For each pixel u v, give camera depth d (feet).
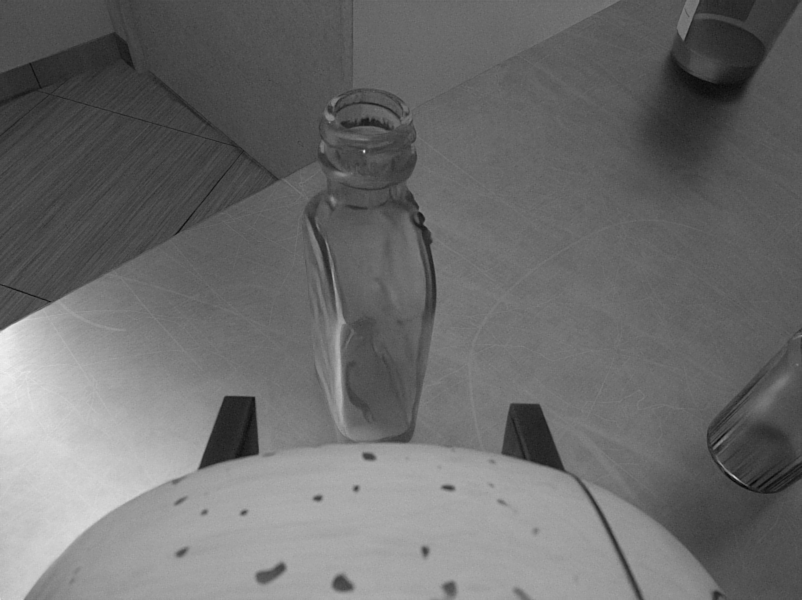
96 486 0.607
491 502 0.172
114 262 4.558
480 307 0.773
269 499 0.171
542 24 2.485
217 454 0.255
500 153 0.954
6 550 0.566
